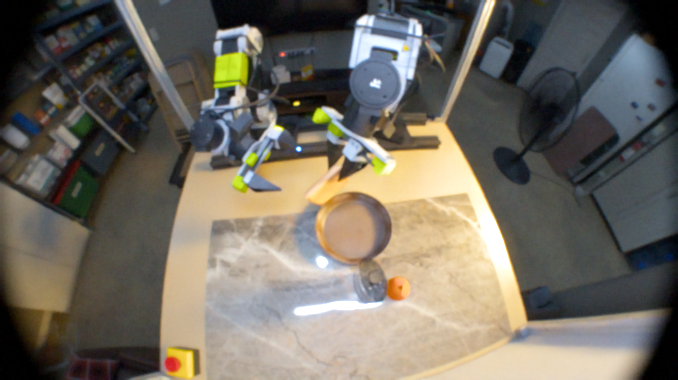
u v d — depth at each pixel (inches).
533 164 74.13
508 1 86.82
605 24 42.87
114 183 66.52
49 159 35.18
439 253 20.64
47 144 38.62
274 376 14.15
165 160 72.85
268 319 17.10
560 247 52.53
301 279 19.34
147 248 52.36
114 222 56.29
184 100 52.93
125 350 24.84
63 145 40.12
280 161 26.91
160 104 50.97
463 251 20.64
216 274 19.08
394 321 17.16
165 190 64.71
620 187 47.65
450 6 118.05
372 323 17.13
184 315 16.36
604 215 57.17
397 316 17.41
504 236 56.35
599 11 42.71
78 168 47.47
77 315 35.17
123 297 42.48
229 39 13.87
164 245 53.52
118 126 70.55
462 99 97.20
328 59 65.81
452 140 29.86
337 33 57.47
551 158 73.54
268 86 55.98
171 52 49.91
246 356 14.96
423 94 96.47
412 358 15.12
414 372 14.36
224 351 14.96
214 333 15.80
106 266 46.79
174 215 59.39
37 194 30.71
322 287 18.97
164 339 14.59
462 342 15.49
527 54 95.90
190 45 50.30
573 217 58.95
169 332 15.10
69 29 31.79
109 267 46.81
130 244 52.38
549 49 83.17
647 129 31.99
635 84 30.80
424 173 26.25
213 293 17.98
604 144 48.97
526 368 8.76
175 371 11.09
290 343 15.99
